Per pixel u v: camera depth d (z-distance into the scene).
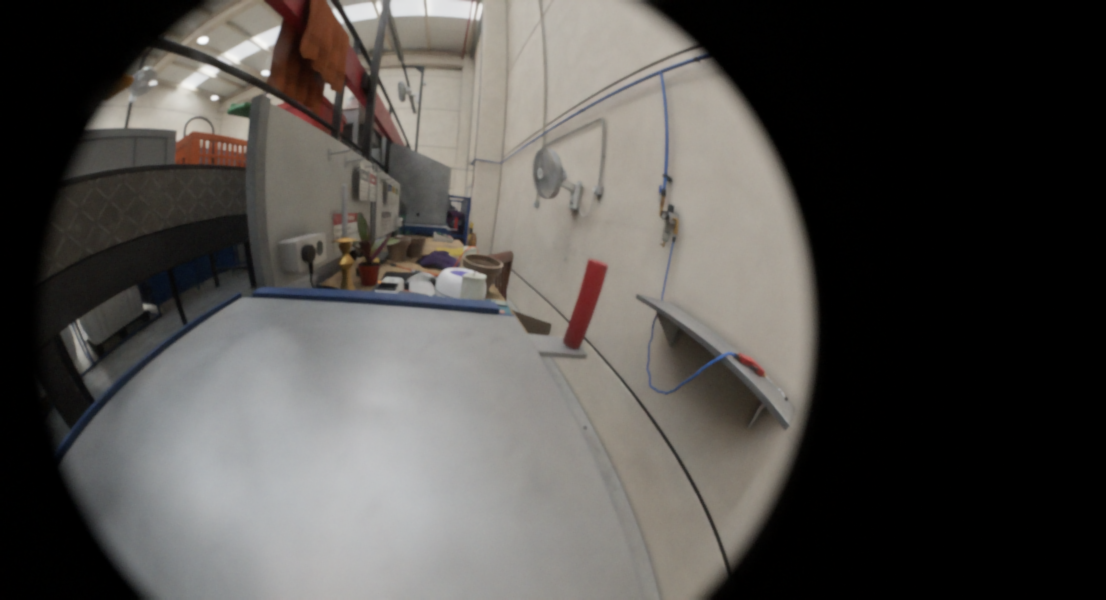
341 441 0.127
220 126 6.743
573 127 1.284
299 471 0.103
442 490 0.105
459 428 0.145
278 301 0.309
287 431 0.126
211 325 0.229
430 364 0.207
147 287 1.850
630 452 0.814
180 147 0.237
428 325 0.273
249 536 0.061
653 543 0.394
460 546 0.077
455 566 0.067
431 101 7.259
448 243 1.634
